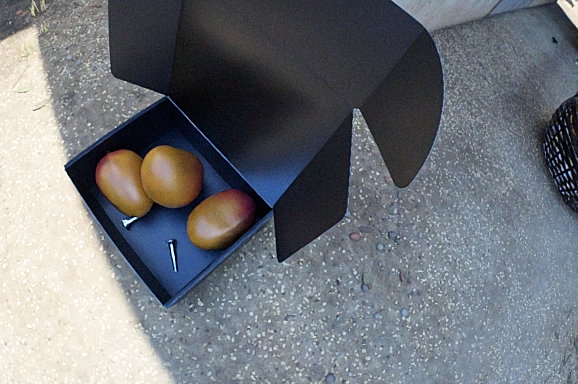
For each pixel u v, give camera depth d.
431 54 0.190
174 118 0.584
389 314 0.565
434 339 0.561
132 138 0.530
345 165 0.276
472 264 0.646
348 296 0.564
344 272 0.580
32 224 0.489
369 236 0.619
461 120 0.819
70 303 0.457
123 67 0.437
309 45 0.275
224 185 0.597
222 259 0.437
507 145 0.836
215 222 0.454
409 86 0.214
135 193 0.469
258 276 0.547
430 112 0.194
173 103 0.516
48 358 0.410
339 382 0.499
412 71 0.210
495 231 0.697
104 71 0.642
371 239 0.617
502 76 0.995
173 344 0.473
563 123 0.747
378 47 0.229
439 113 0.186
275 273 0.555
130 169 0.467
